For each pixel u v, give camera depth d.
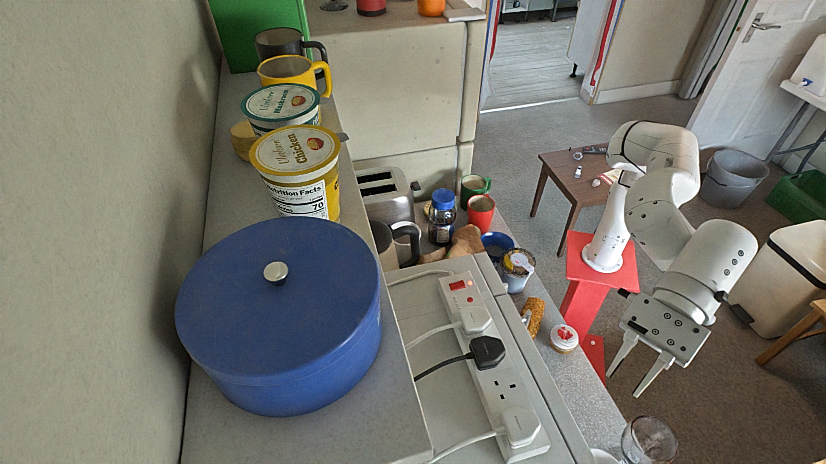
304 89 0.560
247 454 0.349
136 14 0.447
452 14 1.088
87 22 0.336
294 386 0.333
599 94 3.627
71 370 0.239
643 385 0.556
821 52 2.216
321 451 0.351
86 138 0.302
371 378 0.395
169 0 0.581
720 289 0.560
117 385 0.281
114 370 0.280
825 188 2.697
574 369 1.002
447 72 1.170
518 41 4.656
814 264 1.788
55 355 0.228
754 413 1.837
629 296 0.615
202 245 0.517
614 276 1.360
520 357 0.728
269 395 0.337
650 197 0.651
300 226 0.417
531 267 1.088
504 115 3.564
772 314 2.011
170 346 0.373
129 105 0.385
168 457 0.330
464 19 1.083
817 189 2.741
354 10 1.141
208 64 0.749
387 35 1.059
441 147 1.345
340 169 0.618
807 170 2.905
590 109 3.637
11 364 0.198
